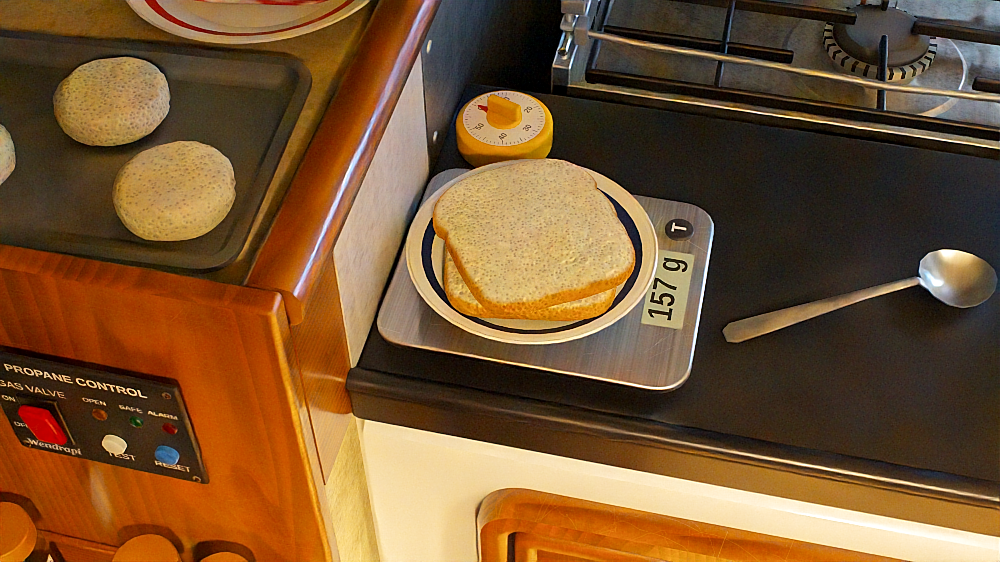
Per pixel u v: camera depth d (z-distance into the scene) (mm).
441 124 847
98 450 691
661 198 822
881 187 827
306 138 702
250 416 649
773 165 841
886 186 827
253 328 590
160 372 638
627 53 989
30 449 736
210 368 624
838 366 729
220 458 690
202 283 591
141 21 775
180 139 700
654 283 749
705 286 771
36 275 600
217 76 732
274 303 583
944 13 1021
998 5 1027
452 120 876
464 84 897
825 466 678
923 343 740
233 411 650
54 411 665
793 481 691
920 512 685
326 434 701
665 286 747
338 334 692
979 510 671
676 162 844
